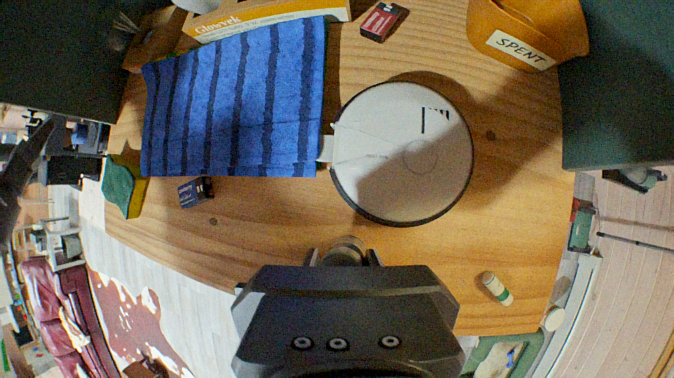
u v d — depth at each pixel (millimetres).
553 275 193
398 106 165
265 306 84
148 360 1398
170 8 191
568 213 189
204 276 233
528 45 138
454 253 205
